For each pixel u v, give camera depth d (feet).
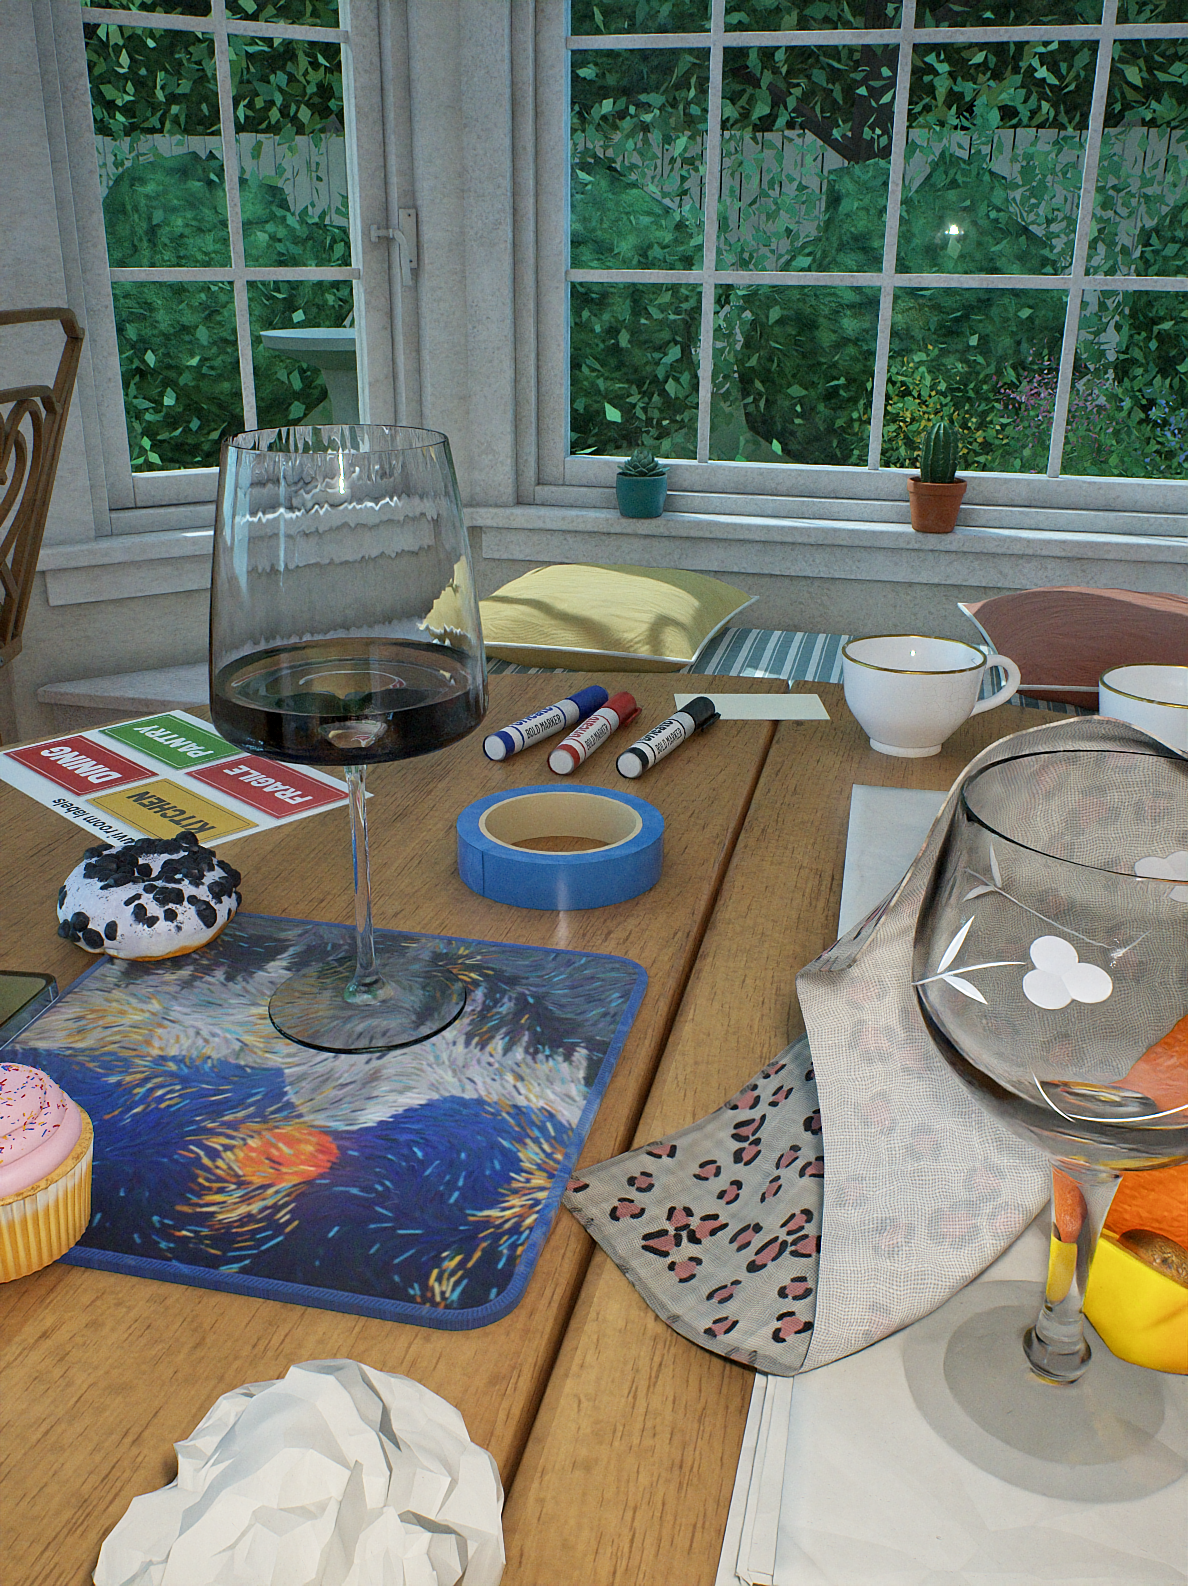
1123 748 1.119
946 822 1.116
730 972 2.018
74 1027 1.840
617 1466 1.205
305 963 2.007
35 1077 1.409
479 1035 1.830
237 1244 1.447
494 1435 1.237
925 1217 1.220
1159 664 2.795
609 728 2.917
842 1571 1.029
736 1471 1.201
